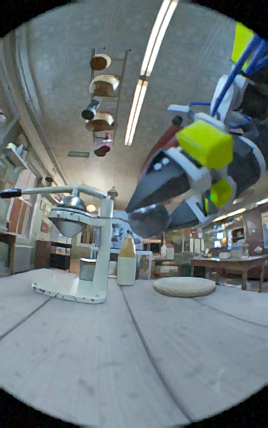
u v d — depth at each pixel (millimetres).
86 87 1400
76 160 3356
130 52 853
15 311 103
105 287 279
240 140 91
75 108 1786
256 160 88
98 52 822
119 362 71
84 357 71
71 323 131
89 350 84
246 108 87
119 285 386
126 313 193
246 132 108
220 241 6822
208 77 1017
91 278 370
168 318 172
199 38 422
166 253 4801
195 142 64
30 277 275
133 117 1560
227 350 62
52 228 4225
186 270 2697
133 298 274
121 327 144
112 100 1690
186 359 69
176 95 1491
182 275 2652
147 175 108
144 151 2956
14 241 1556
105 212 322
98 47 738
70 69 1020
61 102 1602
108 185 4789
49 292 203
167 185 94
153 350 92
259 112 81
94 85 844
